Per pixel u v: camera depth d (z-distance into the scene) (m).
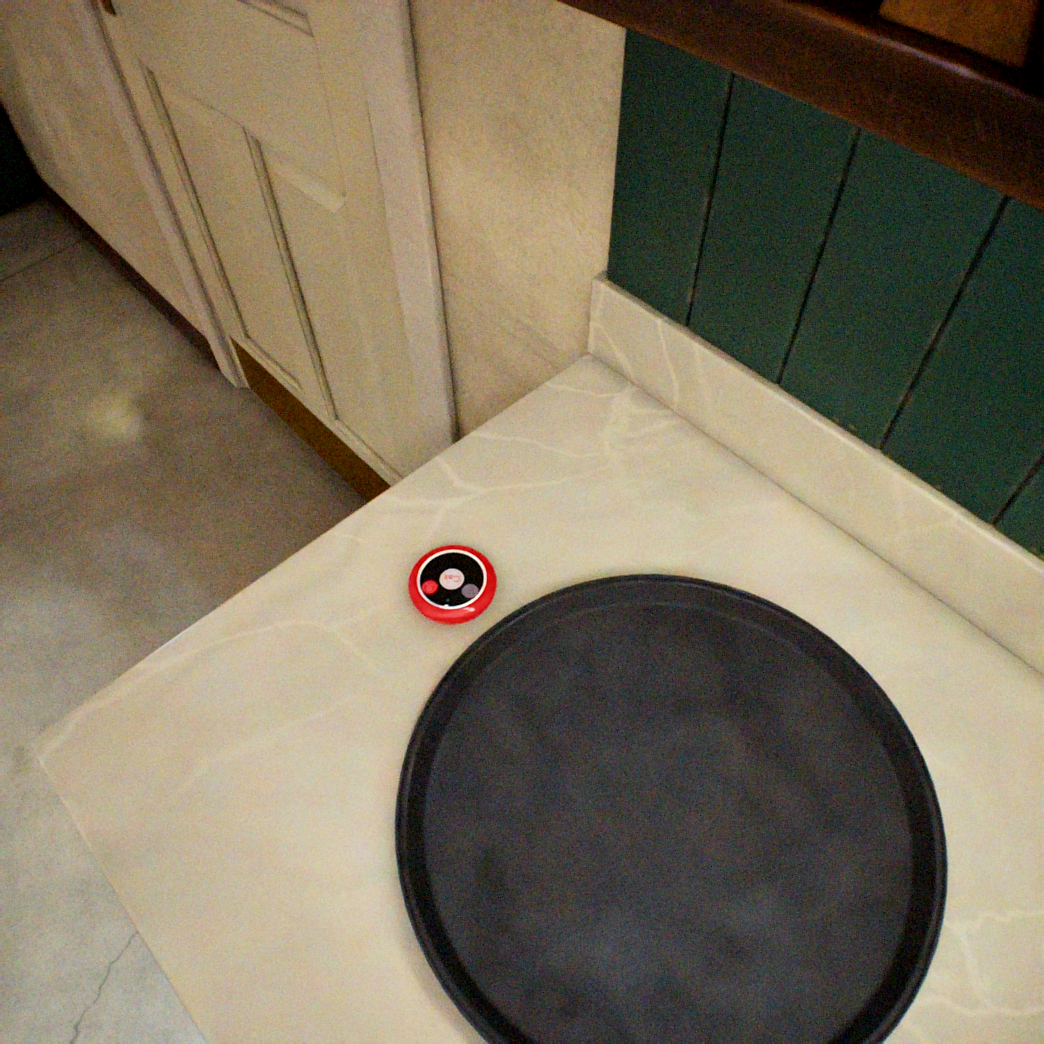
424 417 1.214
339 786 0.549
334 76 0.877
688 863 0.510
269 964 0.486
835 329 0.552
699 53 0.201
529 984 0.473
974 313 0.466
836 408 0.594
